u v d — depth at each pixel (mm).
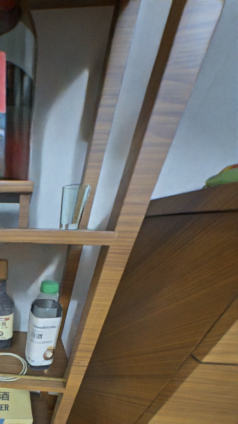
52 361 533
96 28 321
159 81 179
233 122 366
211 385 250
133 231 248
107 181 434
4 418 627
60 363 525
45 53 340
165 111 187
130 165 220
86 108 373
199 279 236
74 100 369
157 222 318
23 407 666
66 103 372
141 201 229
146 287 335
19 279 588
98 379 504
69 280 528
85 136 396
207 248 229
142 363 333
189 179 419
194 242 247
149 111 191
